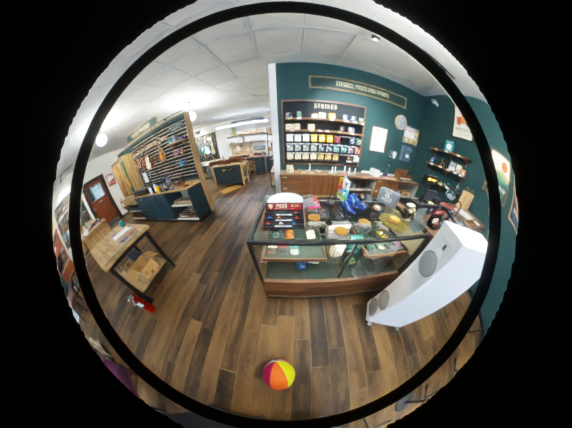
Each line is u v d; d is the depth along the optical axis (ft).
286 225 2.244
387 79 3.452
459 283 0.809
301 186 6.776
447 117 2.340
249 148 18.222
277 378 1.423
